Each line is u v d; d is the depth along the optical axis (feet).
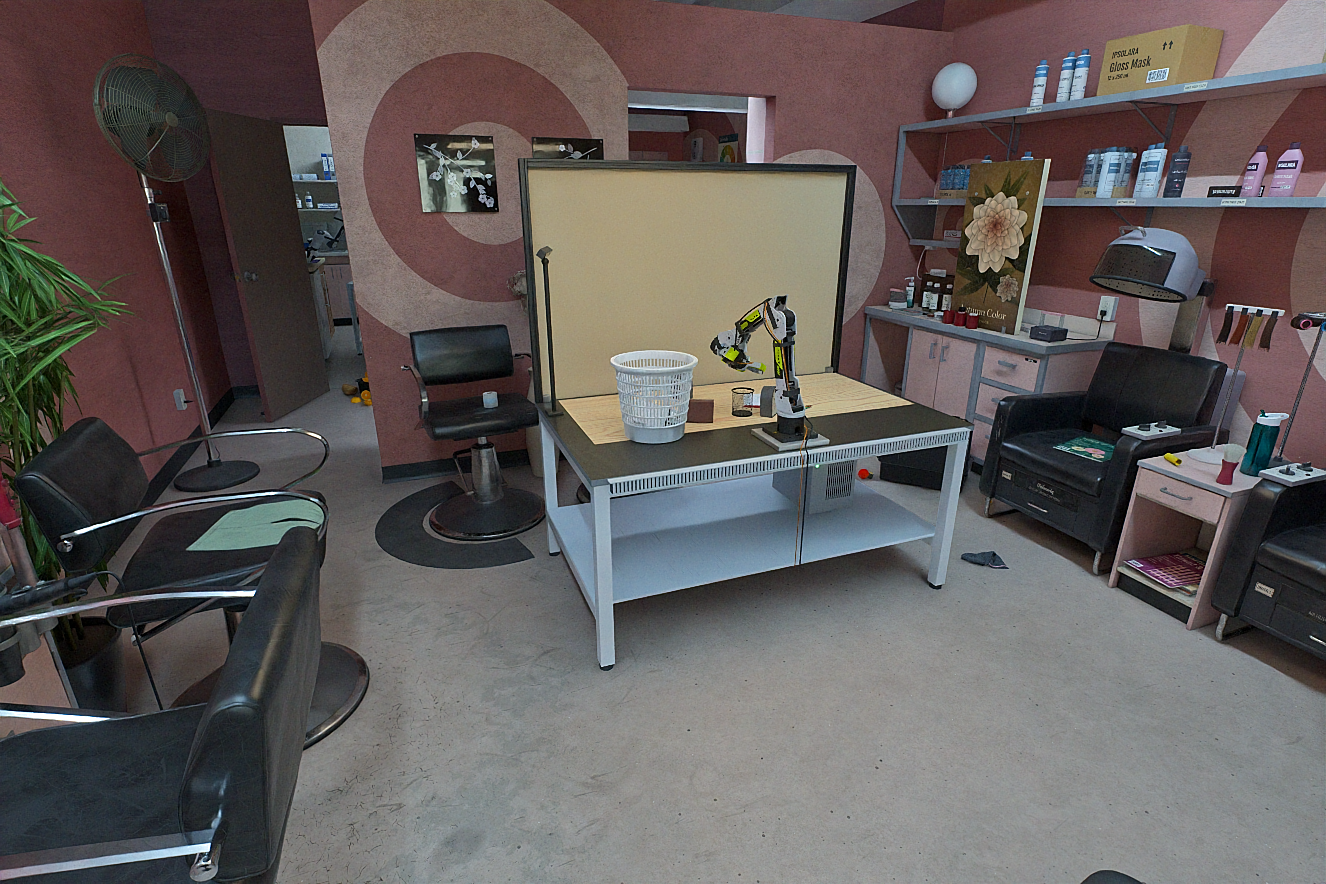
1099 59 10.957
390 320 11.520
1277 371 9.230
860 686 7.187
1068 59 10.622
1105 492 8.871
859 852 5.355
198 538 6.238
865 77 13.212
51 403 6.112
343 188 10.651
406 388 11.975
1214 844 5.421
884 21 15.394
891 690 7.128
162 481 12.133
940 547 8.752
